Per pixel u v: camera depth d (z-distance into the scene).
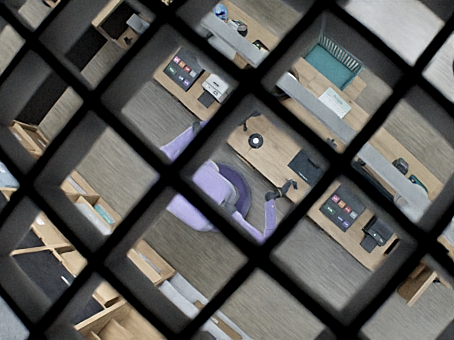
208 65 0.358
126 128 0.377
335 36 0.350
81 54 3.821
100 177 4.058
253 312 3.803
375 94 3.844
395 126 3.801
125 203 4.011
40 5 4.312
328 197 2.915
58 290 2.016
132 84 0.359
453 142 0.333
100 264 0.339
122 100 0.364
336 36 0.349
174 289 3.397
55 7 0.345
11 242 0.364
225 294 0.356
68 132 0.346
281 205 3.856
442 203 0.311
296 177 2.949
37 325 0.324
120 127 0.378
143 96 4.076
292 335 3.747
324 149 0.348
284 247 3.823
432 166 3.733
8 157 0.361
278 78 0.358
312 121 2.968
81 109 0.338
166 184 0.355
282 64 0.334
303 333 3.738
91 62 4.170
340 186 2.853
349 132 1.043
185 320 0.344
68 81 0.361
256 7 4.031
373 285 0.317
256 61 1.082
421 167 2.859
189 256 3.906
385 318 3.666
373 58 0.329
